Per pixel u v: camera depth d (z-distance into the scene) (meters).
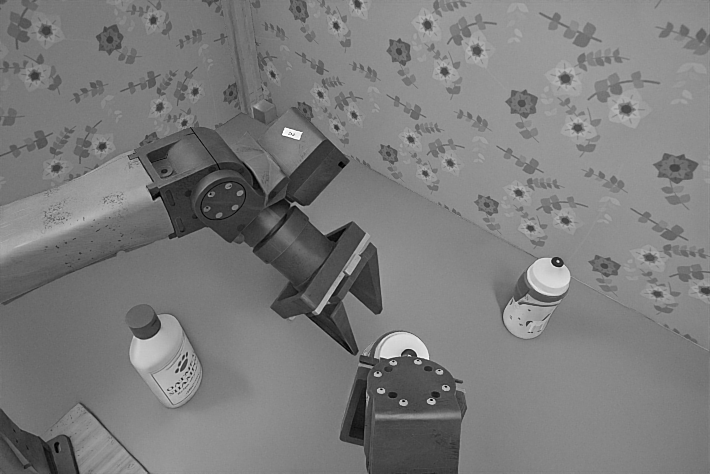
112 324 0.809
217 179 0.361
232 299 0.844
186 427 0.709
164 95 0.966
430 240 0.936
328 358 0.781
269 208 0.445
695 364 0.789
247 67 1.053
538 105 0.723
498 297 0.859
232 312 0.829
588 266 0.852
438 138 0.884
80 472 0.657
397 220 0.965
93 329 0.803
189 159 0.367
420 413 0.308
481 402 0.742
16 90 0.744
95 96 0.851
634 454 0.700
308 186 0.440
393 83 0.870
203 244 0.917
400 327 0.818
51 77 0.776
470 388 0.755
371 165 1.050
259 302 0.842
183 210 0.375
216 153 0.372
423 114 0.871
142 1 0.834
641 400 0.750
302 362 0.776
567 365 0.783
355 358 0.782
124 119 0.920
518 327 0.785
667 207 0.697
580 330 0.822
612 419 0.731
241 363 0.772
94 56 0.815
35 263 0.331
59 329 0.802
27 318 0.813
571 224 0.819
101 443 0.680
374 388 0.328
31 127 0.790
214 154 0.370
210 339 0.797
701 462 0.695
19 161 0.802
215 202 0.375
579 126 0.703
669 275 0.763
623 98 0.642
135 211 0.349
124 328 0.805
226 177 0.365
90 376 0.753
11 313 0.818
